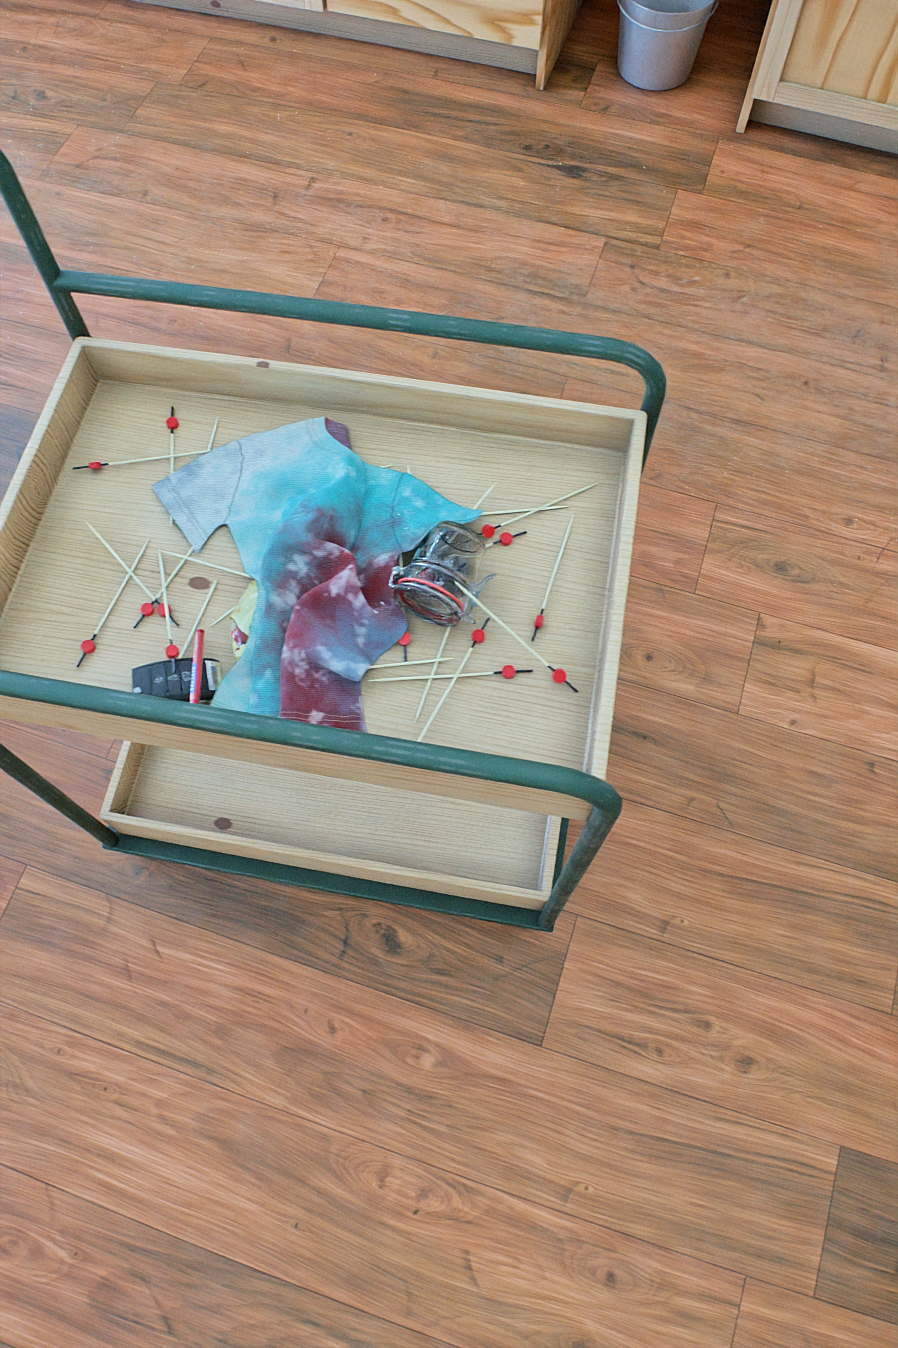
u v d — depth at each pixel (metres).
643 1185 1.234
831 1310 1.171
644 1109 1.272
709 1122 1.264
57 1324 1.173
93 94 2.134
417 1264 1.200
